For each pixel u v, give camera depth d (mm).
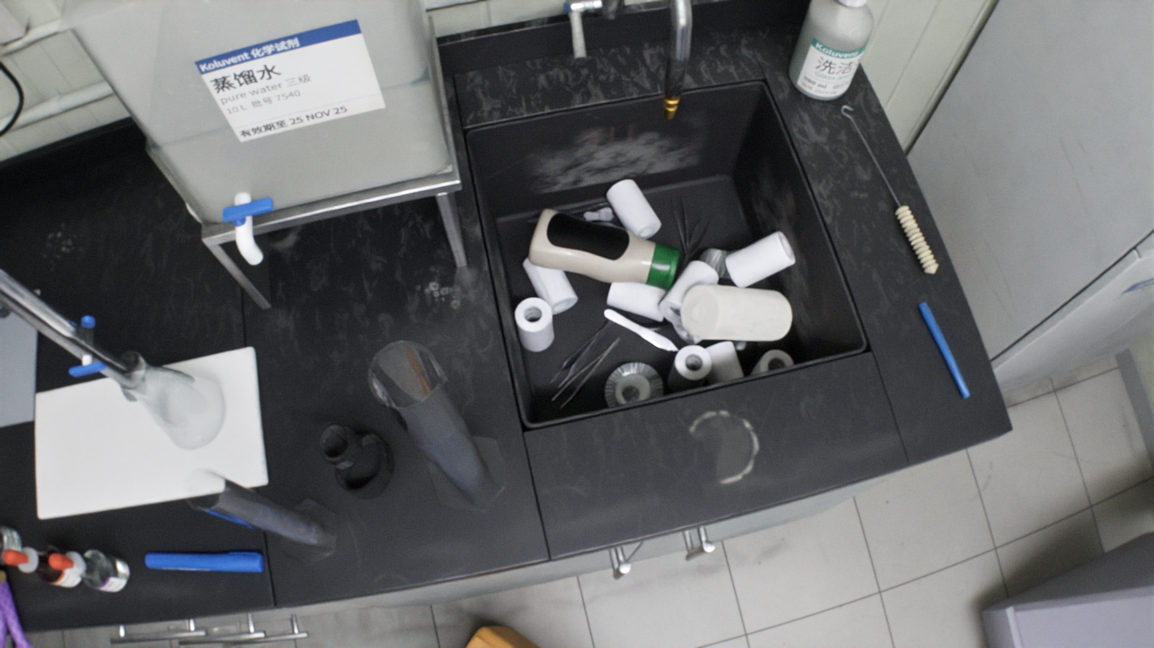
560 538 749
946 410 799
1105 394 1681
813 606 1512
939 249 873
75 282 848
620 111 957
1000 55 1079
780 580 1534
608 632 1495
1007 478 1608
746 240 1098
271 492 760
